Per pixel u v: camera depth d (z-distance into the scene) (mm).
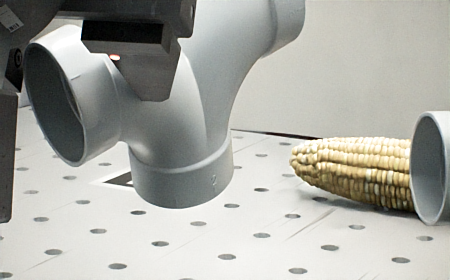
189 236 710
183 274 638
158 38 400
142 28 403
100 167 887
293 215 767
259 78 1030
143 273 638
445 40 930
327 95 1004
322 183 795
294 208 780
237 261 663
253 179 859
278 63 1022
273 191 824
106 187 826
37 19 392
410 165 604
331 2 987
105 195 804
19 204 775
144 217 750
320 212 771
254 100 1035
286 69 1021
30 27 393
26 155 923
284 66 1021
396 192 760
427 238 720
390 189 761
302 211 772
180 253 676
